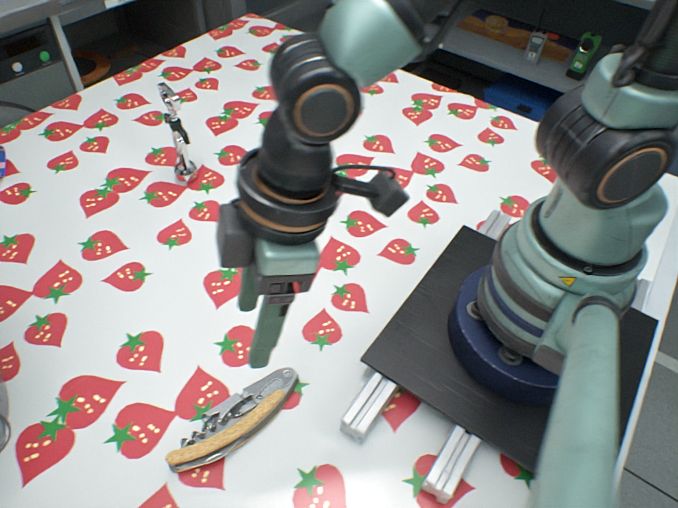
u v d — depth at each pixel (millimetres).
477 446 544
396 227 770
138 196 786
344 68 242
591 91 336
